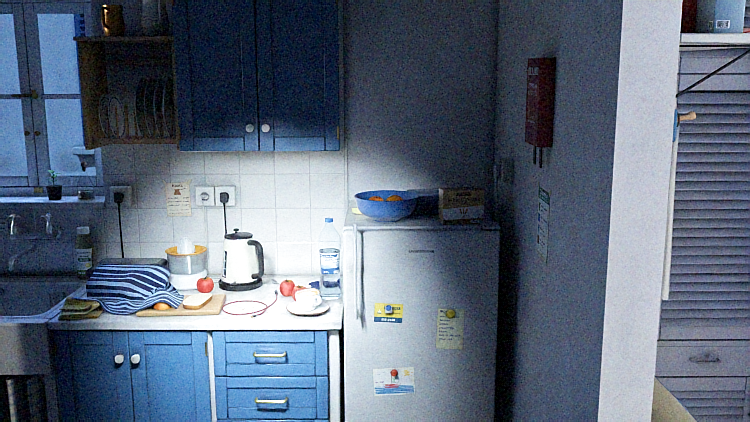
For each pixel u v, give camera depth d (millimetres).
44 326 2595
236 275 2959
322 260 2821
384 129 3084
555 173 2026
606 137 1571
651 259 1562
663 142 1514
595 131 1651
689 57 2486
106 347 2641
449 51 3022
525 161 2440
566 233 1908
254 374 2652
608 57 1555
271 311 2716
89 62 2850
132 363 2645
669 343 2689
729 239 2620
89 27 3135
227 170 3110
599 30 1618
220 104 2745
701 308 2656
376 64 3033
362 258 2538
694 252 2620
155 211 3144
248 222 3153
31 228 3159
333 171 3110
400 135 3089
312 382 2658
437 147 3099
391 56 3026
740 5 1473
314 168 3108
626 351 1603
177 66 2711
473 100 3061
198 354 2638
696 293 2660
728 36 1472
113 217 3150
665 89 1493
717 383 2720
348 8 2989
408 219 2702
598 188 1629
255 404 2682
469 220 2614
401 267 2544
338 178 3116
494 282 2554
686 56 2483
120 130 2968
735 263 2623
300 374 2652
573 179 1839
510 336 2724
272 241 3169
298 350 2641
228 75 2724
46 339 2606
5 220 3151
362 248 2531
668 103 1498
